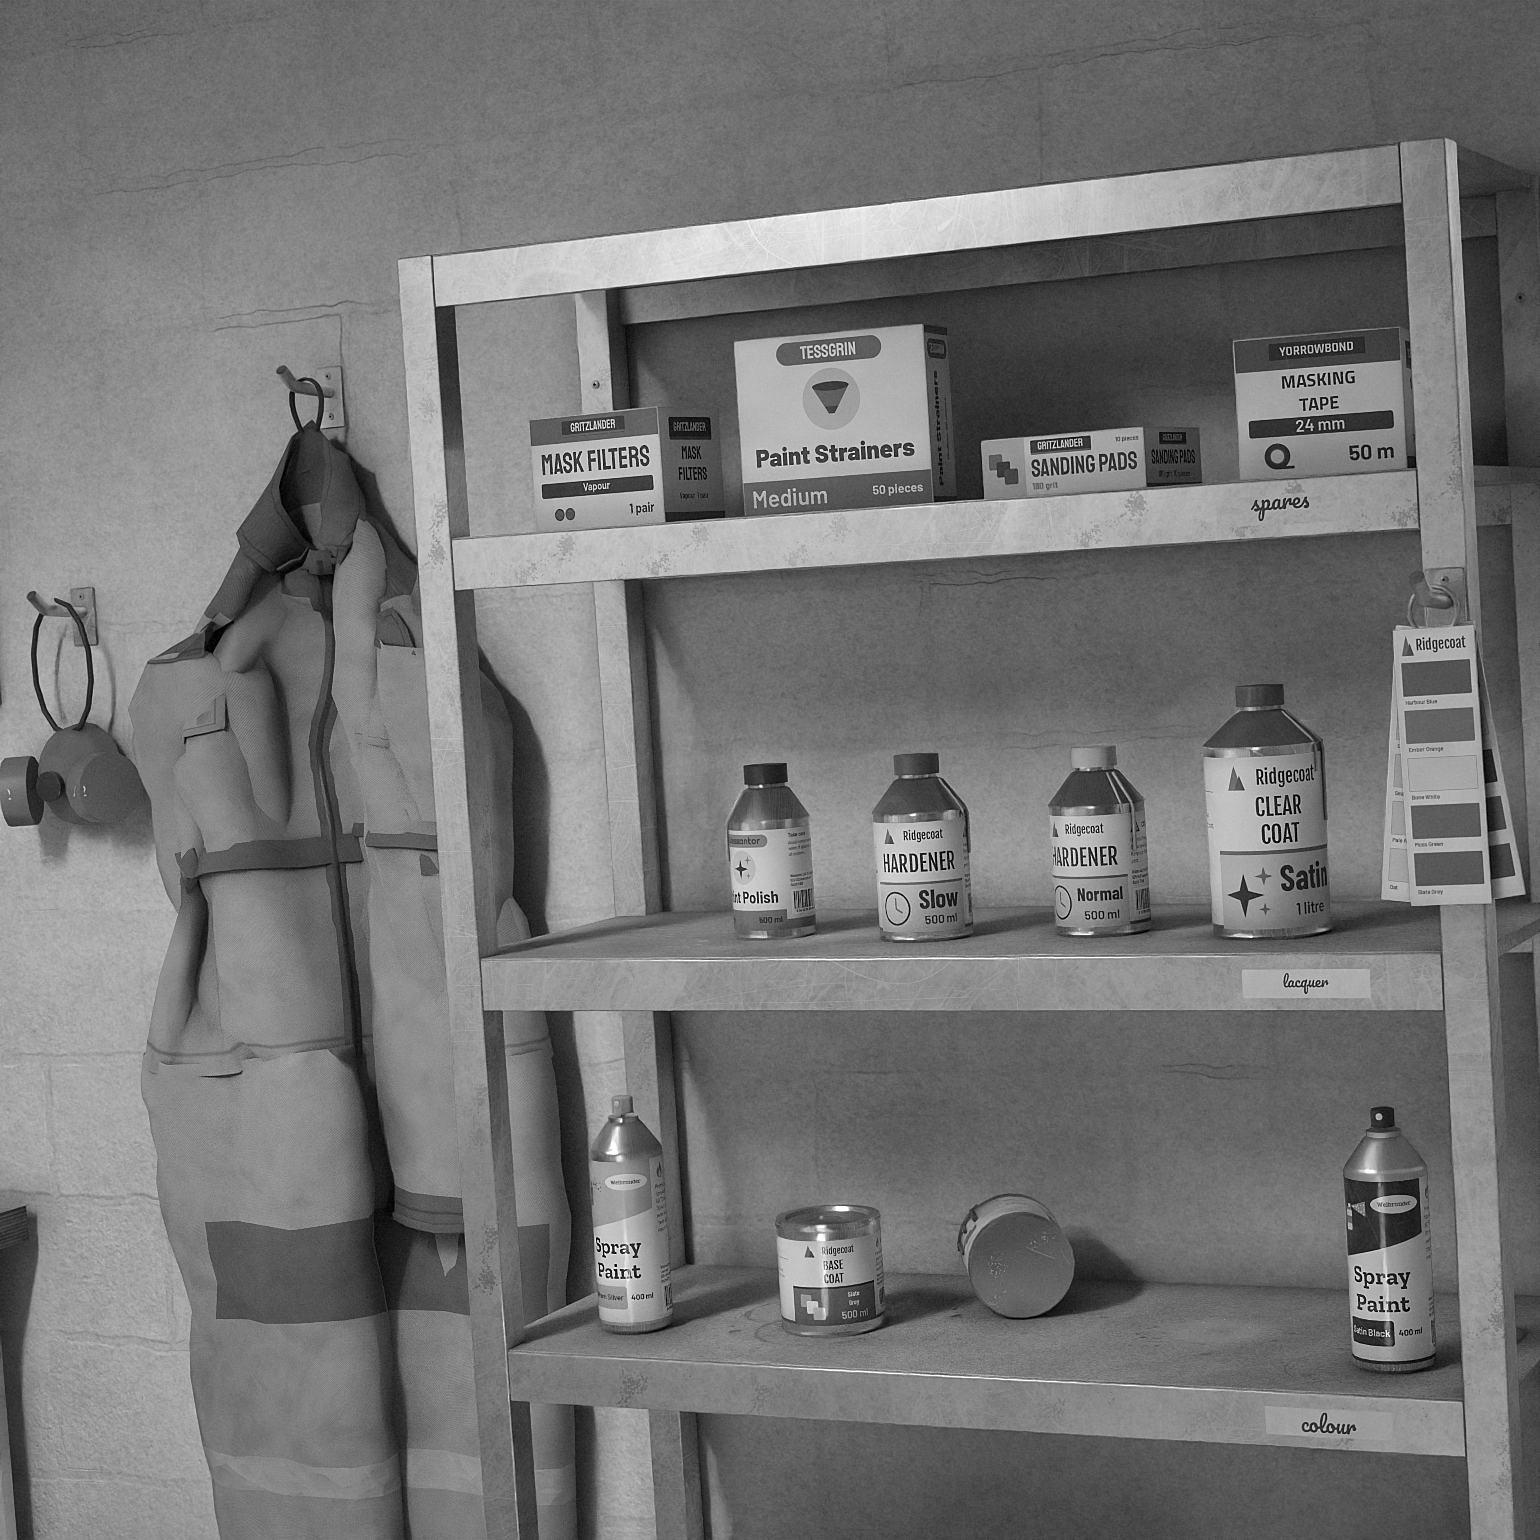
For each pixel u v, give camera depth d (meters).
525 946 2.833
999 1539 2.975
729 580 3.016
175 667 3.149
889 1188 2.995
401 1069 3.122
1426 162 2.358
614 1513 3.149
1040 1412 2.569
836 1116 3.012
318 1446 3.162
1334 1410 2.464
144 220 3.265
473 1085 2.769
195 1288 3.231
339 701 3.088
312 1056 3.106
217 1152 3.199
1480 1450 2.417
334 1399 3.151
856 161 2.928
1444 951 2.399
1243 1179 2.847
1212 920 2.583
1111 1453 2.921
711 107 2.985
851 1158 3.009
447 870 2.763
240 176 3.212
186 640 3.162
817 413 2.690
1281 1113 2.827
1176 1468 2.895
